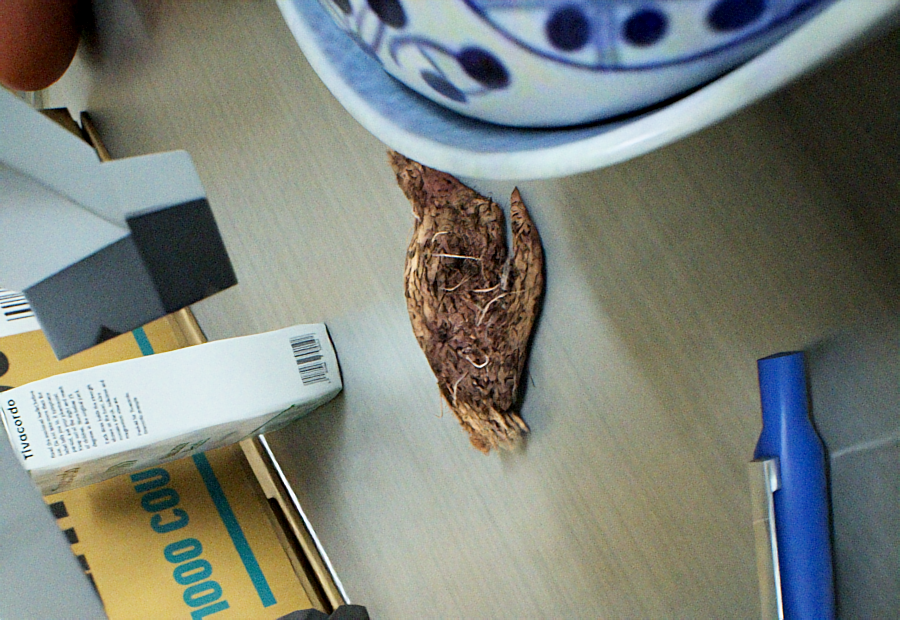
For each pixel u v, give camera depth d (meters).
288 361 0.232
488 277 0.159
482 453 0.173
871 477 0.109
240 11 0.226
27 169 0.061
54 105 0.457
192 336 0.348
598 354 0.146
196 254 0.079
